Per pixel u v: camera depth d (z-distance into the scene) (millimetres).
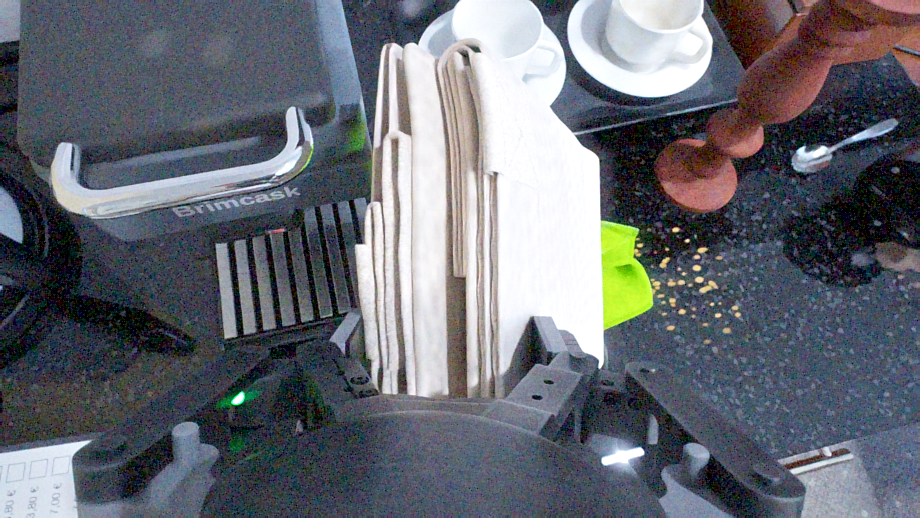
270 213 275
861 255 487
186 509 98
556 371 132
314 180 257
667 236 483
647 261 473
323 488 56
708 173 474
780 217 497
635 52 506
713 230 488
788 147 526
